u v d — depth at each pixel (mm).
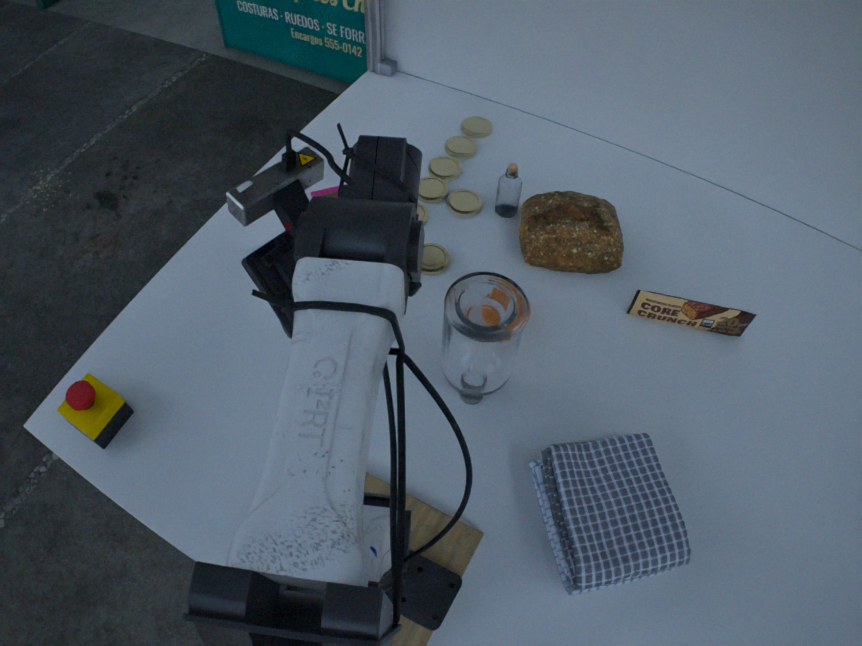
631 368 835
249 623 252
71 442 743
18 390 1664
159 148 2313
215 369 817
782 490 729
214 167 2243
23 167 2265
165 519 692
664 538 630
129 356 824
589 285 918
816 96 836
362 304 331
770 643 615
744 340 866
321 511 273
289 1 2355
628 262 947
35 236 2033
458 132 1122
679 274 937
